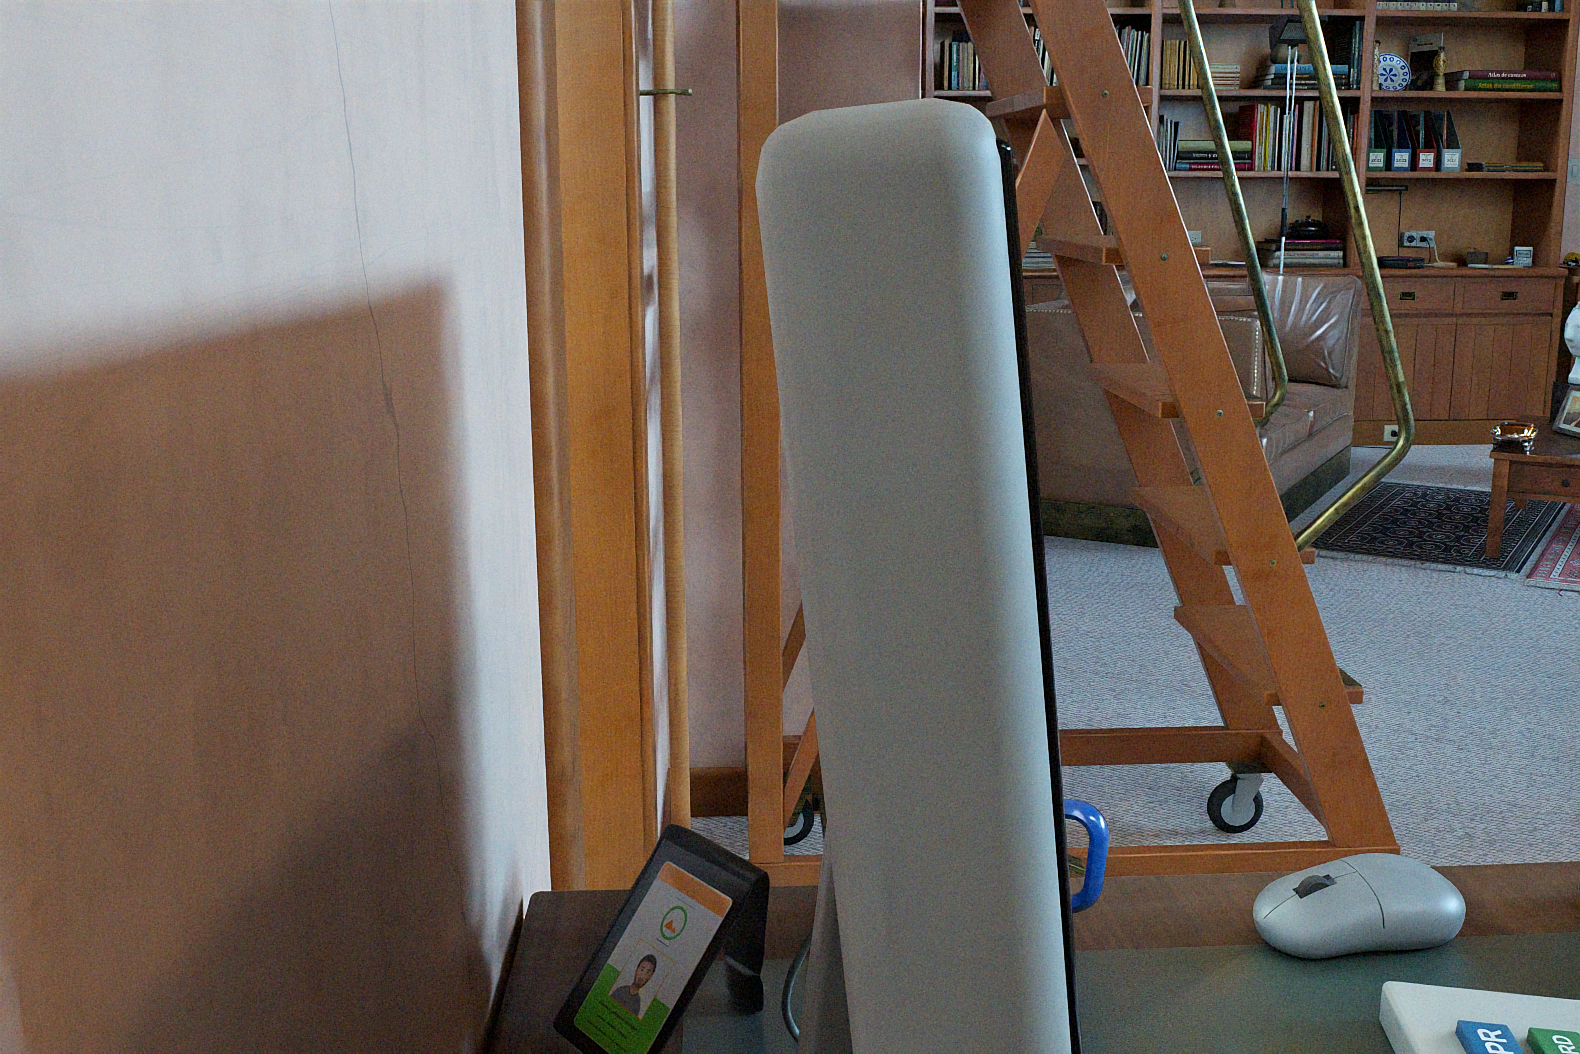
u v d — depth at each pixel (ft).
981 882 0.813
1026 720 0.799
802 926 2.694
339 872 1.523
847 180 0.740
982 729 0.795
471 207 2.381
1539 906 2.735
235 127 1.228
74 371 0.917
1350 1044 2.301
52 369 0.886
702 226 8.633
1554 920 2.681
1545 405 22.173
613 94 6.030
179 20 1.100
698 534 9.001
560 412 3.134
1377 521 17.169
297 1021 1.364
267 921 1.283
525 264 3.009
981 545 0.775
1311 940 2.524
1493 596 14.108
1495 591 14.279
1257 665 7.716
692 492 8.947
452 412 2.196
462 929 2.208
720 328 8.757
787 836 8.855
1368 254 6.820
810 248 0.750
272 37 1.331
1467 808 9.332
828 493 0.776
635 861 6.707
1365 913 2.534
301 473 1.411
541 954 2.597
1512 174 21.664
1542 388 22.136
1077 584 14.629
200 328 1.142
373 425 1.703
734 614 9.112
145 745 1.021
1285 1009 2.403
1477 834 8.957
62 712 0.893
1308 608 7.137
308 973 1.403
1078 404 16.112
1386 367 6.956
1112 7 20.963
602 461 6.333
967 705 0.793
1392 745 10.396
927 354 0.756
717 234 8.646
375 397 1.715
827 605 0.790
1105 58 6.577
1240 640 8.139
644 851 6.721
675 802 7.106
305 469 1.425
